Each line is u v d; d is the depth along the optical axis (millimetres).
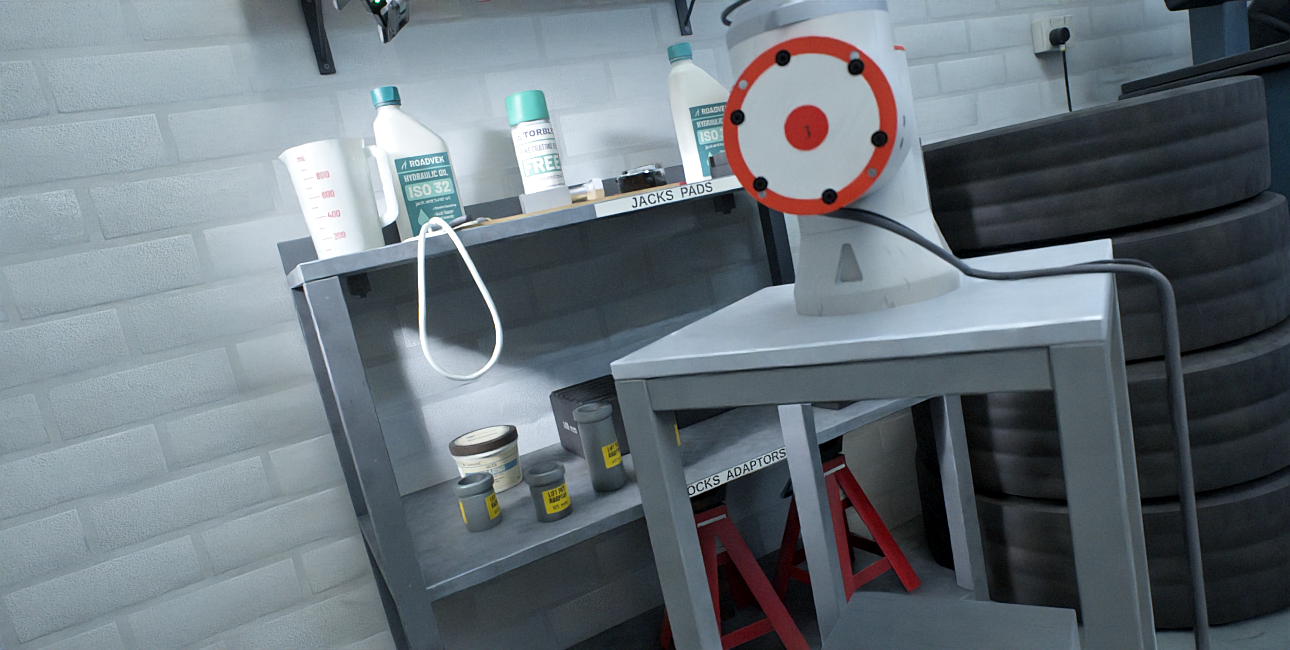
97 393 1060
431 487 1238
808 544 982
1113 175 1121
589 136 1378
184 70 1089
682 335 733
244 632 1160
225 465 1138
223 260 1123
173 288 1096
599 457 1032
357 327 1214
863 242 645
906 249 640
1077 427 486
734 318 767
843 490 1301
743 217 1538
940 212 1295
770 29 505
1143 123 1101
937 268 645
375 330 1227
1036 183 1164
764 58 507
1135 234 1140
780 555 1372
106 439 1067
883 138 490
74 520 1055
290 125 1155
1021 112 1900
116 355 1068
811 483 957
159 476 1100
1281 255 1174
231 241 1127
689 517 697
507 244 1319
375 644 1249
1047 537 1257
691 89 1260
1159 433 1144
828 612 992
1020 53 1887
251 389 1149
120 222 1063
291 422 1176
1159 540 1177
